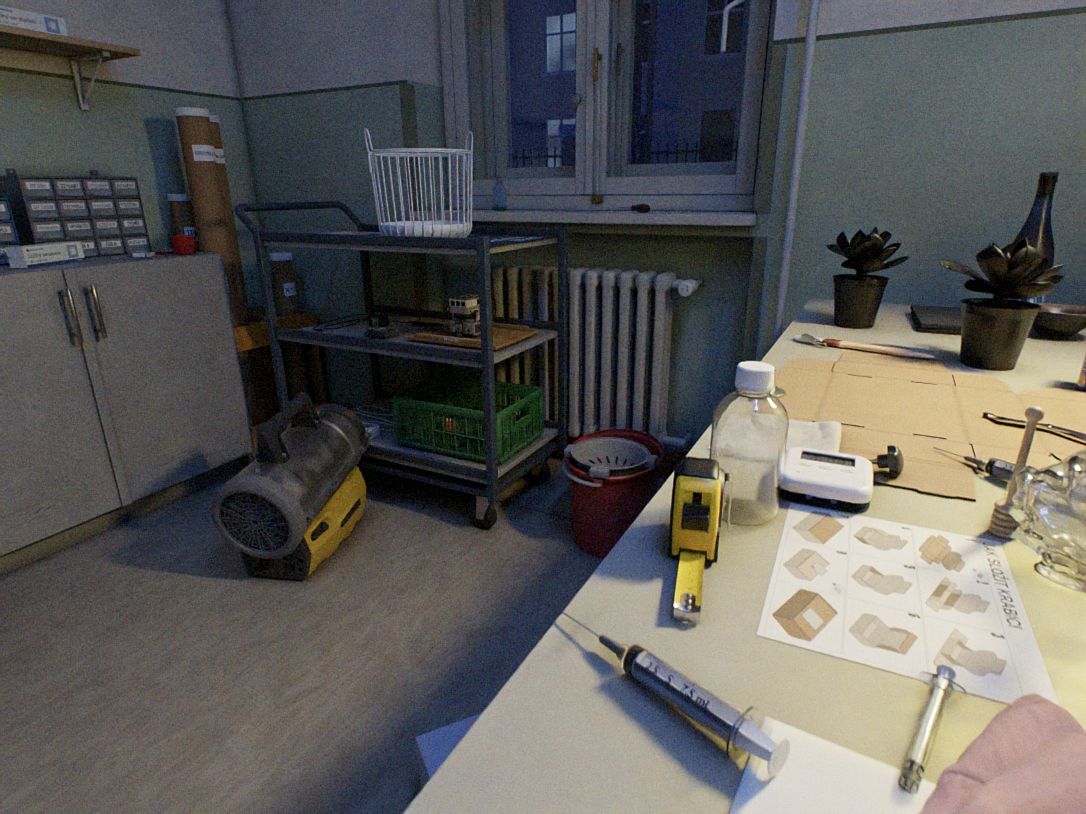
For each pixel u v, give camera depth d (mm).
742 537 524
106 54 1940
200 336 2098
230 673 1383
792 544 512
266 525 1680
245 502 1654
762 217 1770
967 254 1575
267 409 2835
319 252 2592
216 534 1945
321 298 2663
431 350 1786
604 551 1788
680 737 334
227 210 2407
